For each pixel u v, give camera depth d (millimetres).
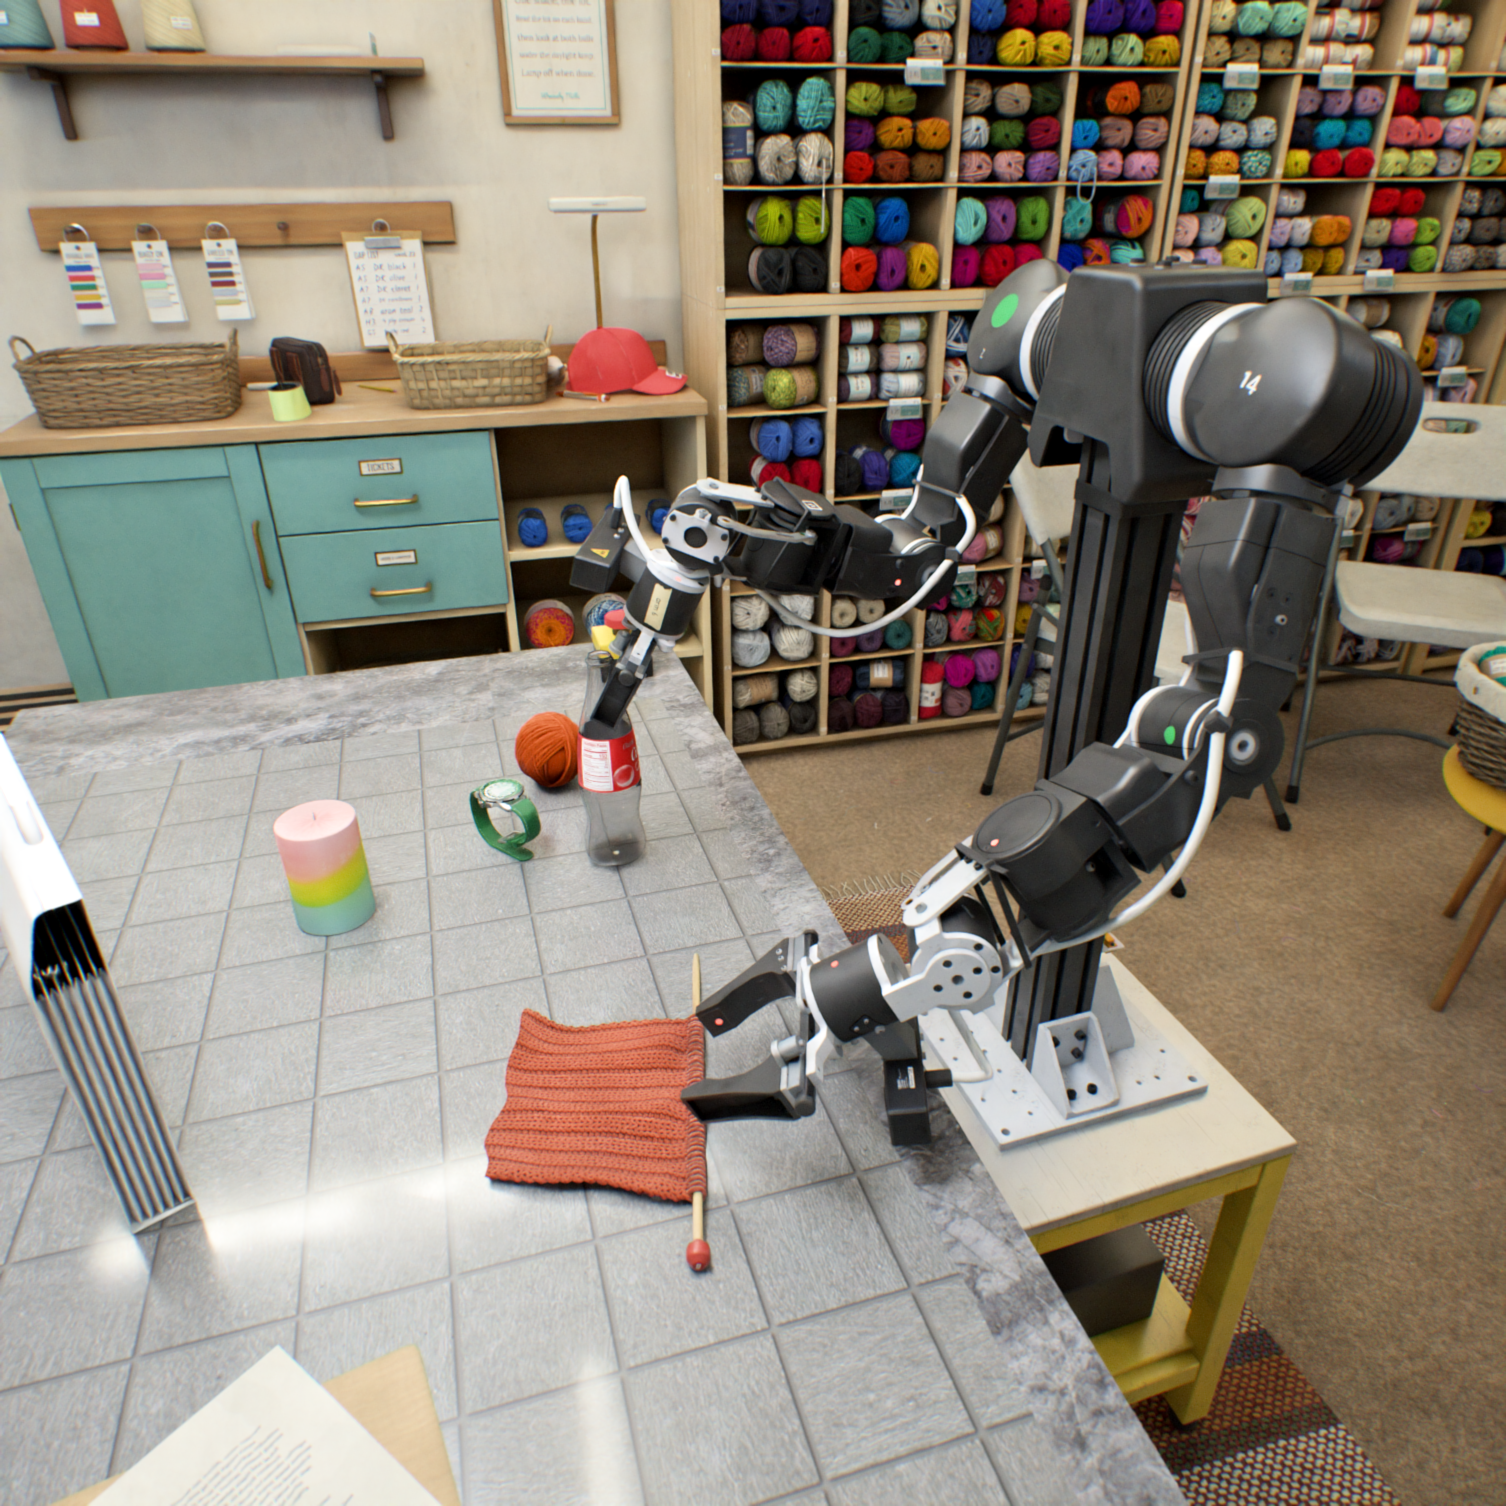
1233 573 661
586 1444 566
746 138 2066
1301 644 679
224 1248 671
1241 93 2248
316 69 2020
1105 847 678
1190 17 2149
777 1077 663
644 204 2210
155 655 2136
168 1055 819
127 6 2024
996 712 2824
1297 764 2509
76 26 1912
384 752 1245
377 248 2257
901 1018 680
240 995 878
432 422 2055
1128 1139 1043
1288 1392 1300
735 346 2275
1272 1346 1352
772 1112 676
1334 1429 1262
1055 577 2193
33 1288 648
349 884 935
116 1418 580
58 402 1938
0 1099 781
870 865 2296
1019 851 659
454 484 2127
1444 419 2553
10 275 2168
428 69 2185
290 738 1283
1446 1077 1750
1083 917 682
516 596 2722
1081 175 2216
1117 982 1244
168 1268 659
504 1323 626
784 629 2593
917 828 2423
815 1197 701
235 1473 551
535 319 2451
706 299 2250
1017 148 2266
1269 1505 1189
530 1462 559
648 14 2236
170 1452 560
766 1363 604
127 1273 657
